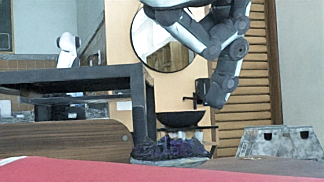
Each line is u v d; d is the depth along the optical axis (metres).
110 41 2.993
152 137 2.070
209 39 0.382
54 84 2.006
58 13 4.769
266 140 1.488
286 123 3.420
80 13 4.484
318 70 3.016
